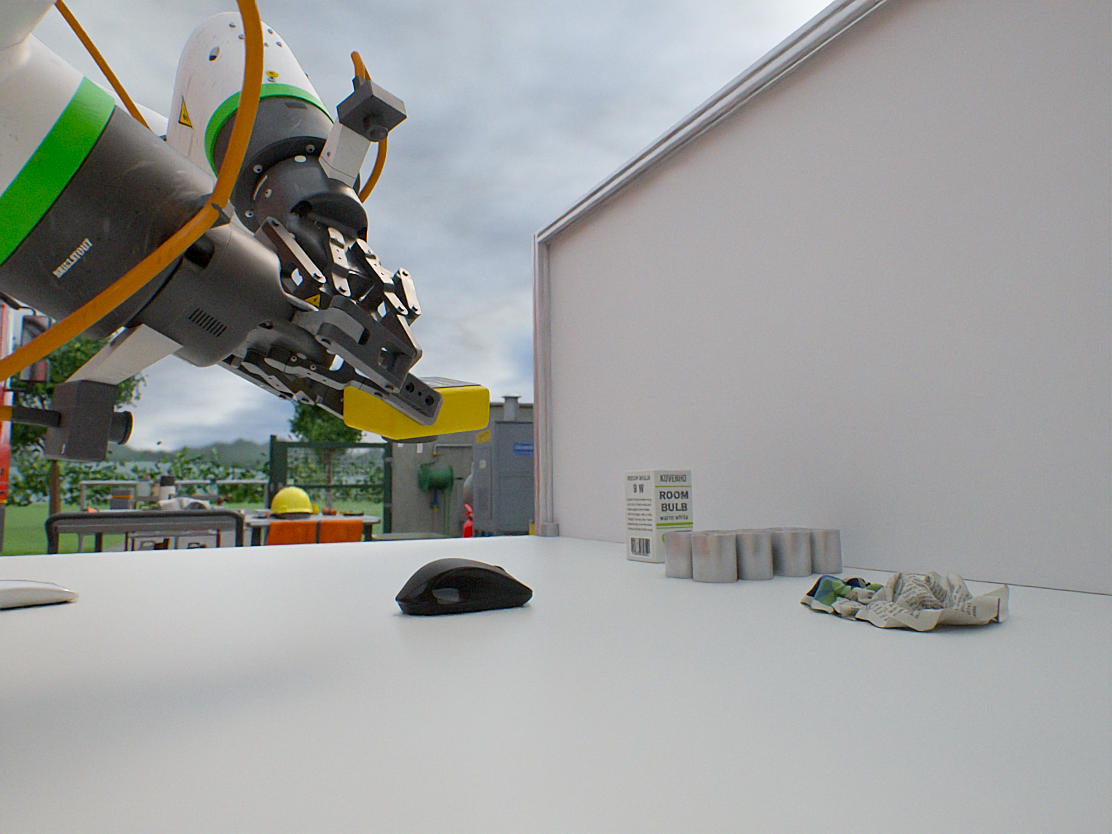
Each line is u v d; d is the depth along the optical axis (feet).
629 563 3.122
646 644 1.470
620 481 4.407
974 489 2.409
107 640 1.584
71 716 1.035
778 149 3.292
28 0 0.834
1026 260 2.284
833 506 2.936
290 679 1.227
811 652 1.379
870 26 2.857
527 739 0.914
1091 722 0.951
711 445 3.643
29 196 0.981
